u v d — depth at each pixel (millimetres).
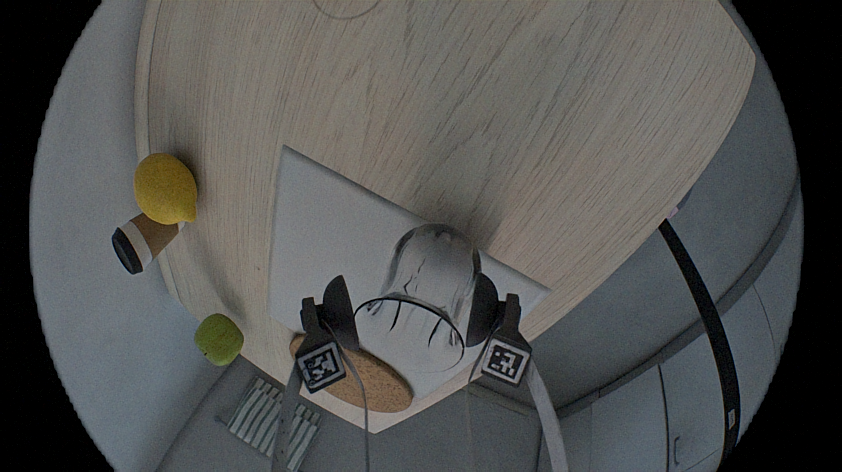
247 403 1012
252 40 182
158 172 229
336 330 138
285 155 230
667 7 95
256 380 1129
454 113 176
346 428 1181
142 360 484
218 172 267
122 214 329
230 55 193
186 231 352
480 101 168
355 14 157
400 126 191
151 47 208
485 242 218
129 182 321
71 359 210
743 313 648
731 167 624
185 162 278
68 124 151
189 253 383
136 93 250
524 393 1559
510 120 168
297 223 266
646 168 152
